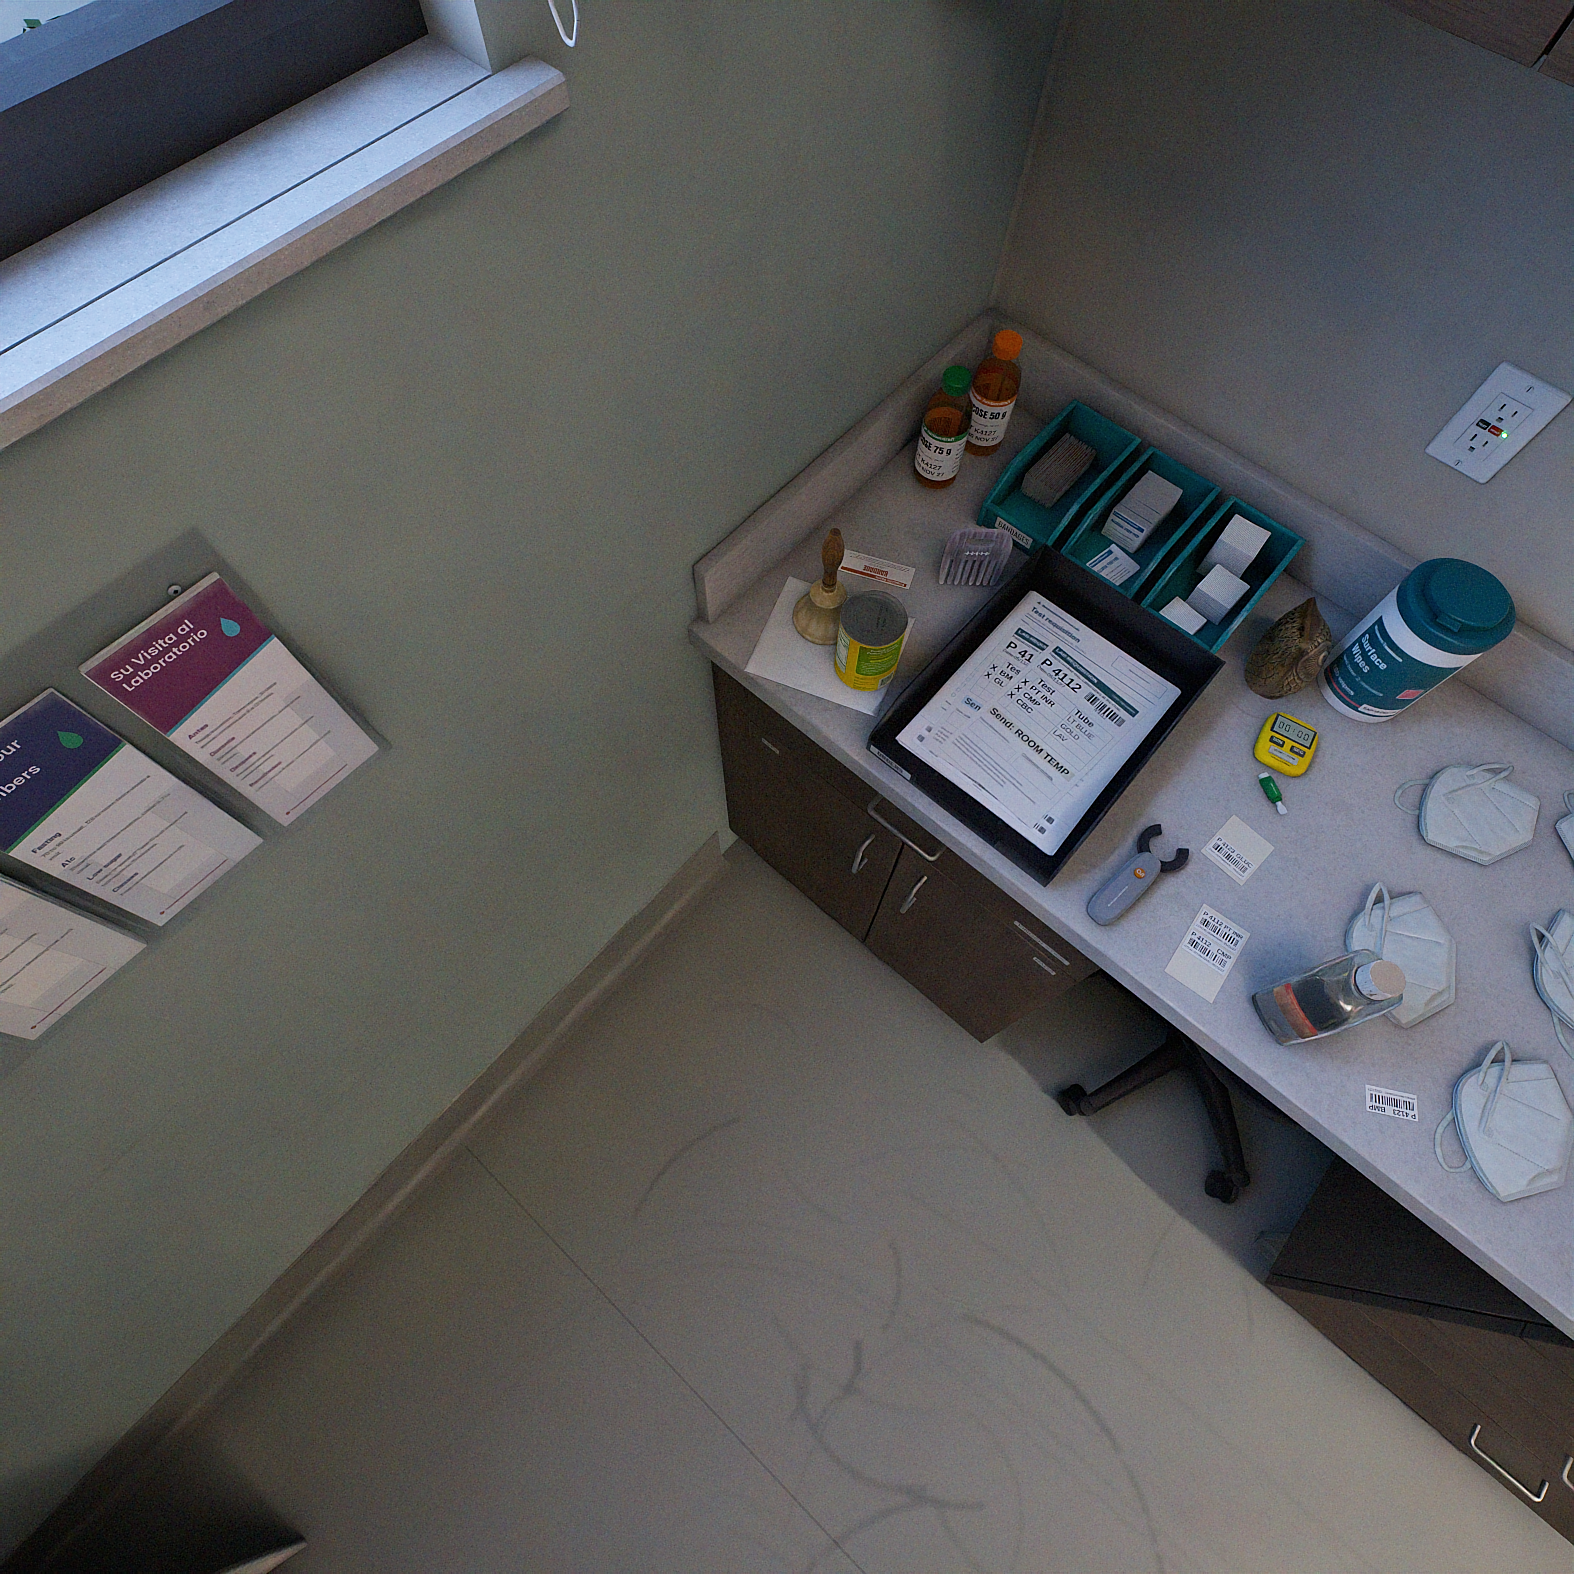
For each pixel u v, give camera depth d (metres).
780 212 0.763
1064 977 1.161
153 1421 1.403
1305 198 0.877
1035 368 1.205
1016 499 1.197
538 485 0.743
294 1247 1.410
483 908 1.168
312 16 0.467
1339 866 1.005
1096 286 1.088
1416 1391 1.373
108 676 0.538
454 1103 1.558
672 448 0.855
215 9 0.444
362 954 1.002
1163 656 1.091
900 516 1.187
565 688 0.980
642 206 0.644
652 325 0.728
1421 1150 0.888
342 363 0.542
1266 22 0.803
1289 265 0.929
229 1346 1.456
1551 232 0.773
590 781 1.177
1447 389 0.910
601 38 0.539
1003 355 1.094
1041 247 1.100
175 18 0.441
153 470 0.495
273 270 0.449
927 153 0.875
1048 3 0.874
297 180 0.461
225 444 0.517
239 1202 1.157
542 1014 1.631
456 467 0.662
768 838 1.659
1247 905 0.984
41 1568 1.403
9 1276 0.867
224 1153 1.044
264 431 0.530
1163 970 0.953
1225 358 1.042
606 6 0.529
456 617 0.767
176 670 0.569
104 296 0.425
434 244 0.539
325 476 0.581
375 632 0.704
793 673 1.087
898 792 1.030
